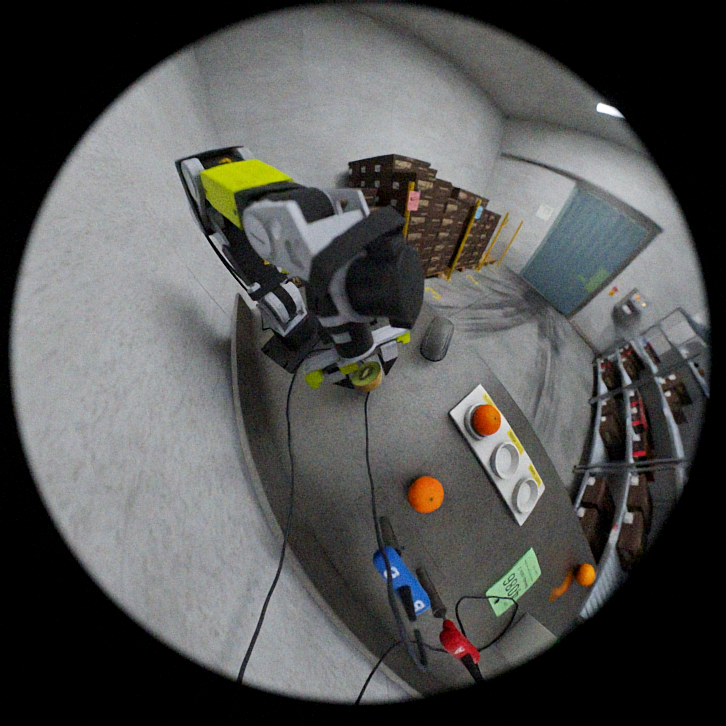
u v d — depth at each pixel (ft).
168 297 0.508
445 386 0.998
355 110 1.990
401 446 0.809
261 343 1.216
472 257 6.441
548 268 6.025
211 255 1.119
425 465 0.738
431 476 0.699
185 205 0.620
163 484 0.195
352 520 0.581
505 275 7.805
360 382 0.775
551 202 3.362
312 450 0.799
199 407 0.559
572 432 2.456
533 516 0.395
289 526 0.418
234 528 0.324
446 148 3.845
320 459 0.772
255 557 0.281
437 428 0.852
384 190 3.400
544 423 2.906
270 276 0.699
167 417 0.347
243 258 0.555
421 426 0.866
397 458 0.772
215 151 0.168
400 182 2.812
